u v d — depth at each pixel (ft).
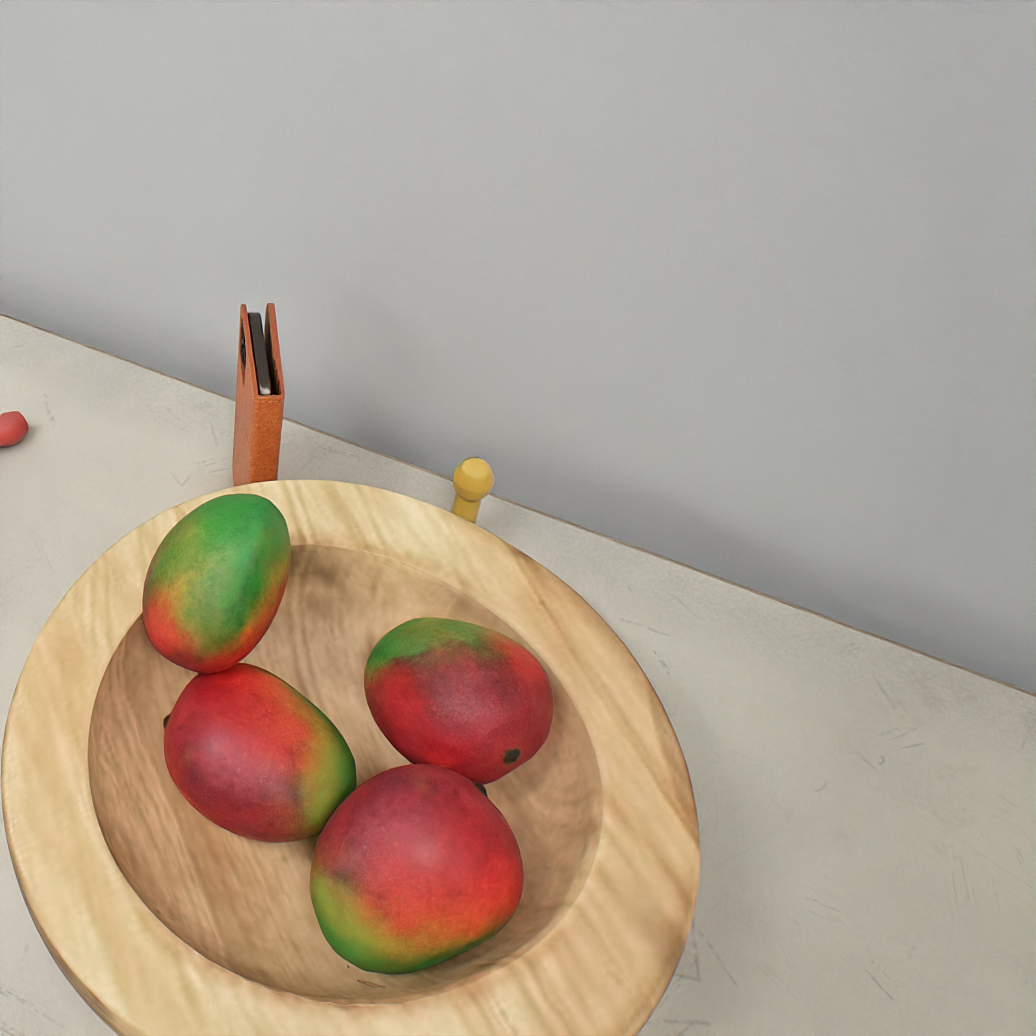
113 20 2.511
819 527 2.418
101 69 2.607
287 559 1.917
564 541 2.546
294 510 2.176
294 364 2.865
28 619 2.468
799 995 1.931
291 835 1.854
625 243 2.244
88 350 3.009
